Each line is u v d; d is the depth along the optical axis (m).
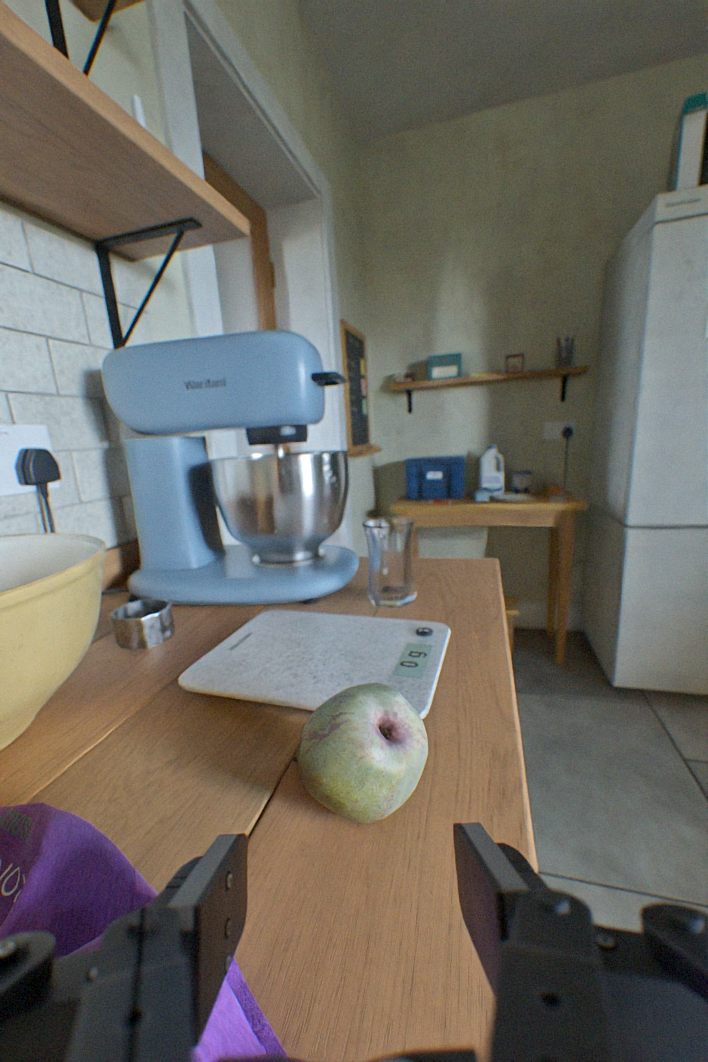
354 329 2.046
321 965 0.186
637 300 1.585
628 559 1.702
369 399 2.424
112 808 0.275
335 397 1.826
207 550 0.688
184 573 0.636
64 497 0.640
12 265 0.568
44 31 0.617
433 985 0.177
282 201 1.654
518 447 2.334
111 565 0.712
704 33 1.683
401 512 2.162
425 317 2.302
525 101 1.972
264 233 1.699
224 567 0.654
